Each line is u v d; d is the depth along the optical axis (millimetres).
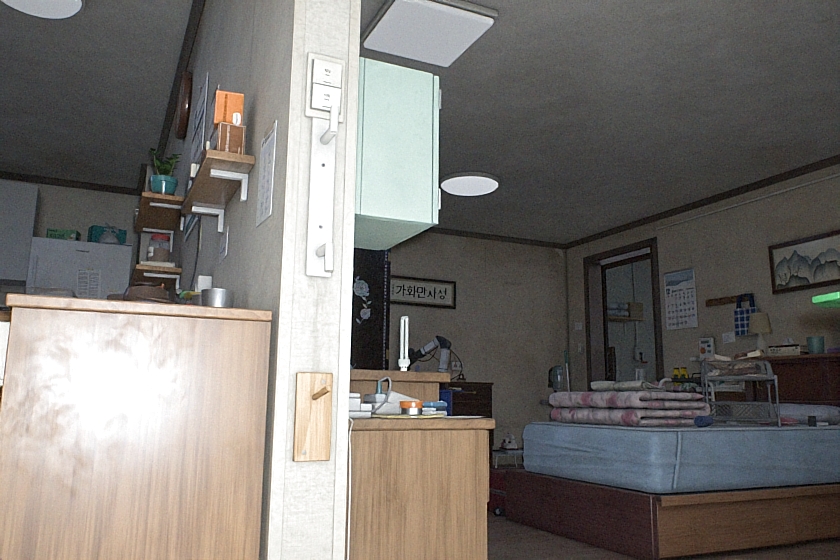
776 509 3169
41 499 942
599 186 5251
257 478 1068
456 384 5882
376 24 2965
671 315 5785
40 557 930
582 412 3509
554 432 3583
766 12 2892
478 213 6048
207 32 2586
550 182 5169
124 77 3549
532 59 3313
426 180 1268
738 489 3122
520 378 6728
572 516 3308
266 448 1114
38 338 971
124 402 1005
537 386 6798
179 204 2769
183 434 1032
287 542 1054
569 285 7109
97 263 4628
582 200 5621
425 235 6533
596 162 4726
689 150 4482
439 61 3215
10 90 3716
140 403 1014
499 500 3999
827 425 3854
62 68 3459
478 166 4835
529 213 6029
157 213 2909
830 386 4263
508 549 3058
